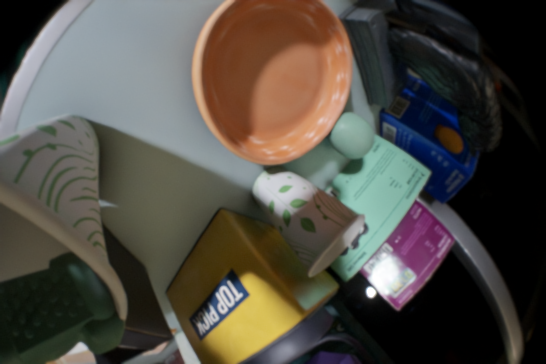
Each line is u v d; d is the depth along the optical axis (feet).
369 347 0.830
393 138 0.904
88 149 0.169
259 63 0.322
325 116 0.535
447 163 0.592
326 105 0.517
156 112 0.311
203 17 0.193
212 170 0.516
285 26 0.262
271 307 0.460
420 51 0.207
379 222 0.837
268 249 0.597
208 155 0.474
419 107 0.645
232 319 0.526
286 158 0.531
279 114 0.470
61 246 0.190
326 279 0.760
